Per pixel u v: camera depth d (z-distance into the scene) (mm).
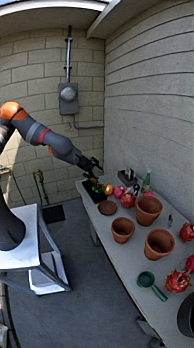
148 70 694
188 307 202
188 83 476
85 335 461
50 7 310
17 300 625
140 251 536
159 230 515
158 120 793
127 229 611
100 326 555
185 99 542
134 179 1045
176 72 507
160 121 779
